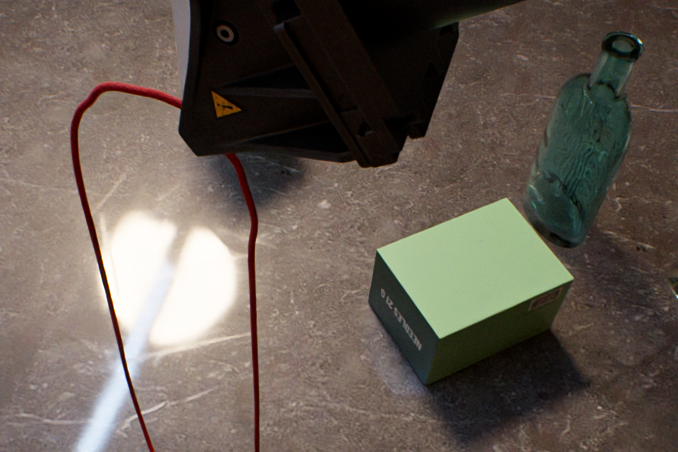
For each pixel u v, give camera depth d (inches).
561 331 25.07
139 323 24.33
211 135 11.41
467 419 23.36
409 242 23.30
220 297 24.96
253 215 12.84
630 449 23.19
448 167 28.21
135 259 25.49
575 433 23.34
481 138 29.01
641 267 26.51
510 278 22.87
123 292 24.85
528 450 22.99
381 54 8.36
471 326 22.09
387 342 24.50
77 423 22.59
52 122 28.18
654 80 31.08
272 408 23.18
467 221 23.82
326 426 22.99
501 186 27.92
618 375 24.40
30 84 29.04
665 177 28.58
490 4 8.04
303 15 8.00
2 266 25.07
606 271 26.34
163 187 27.02
